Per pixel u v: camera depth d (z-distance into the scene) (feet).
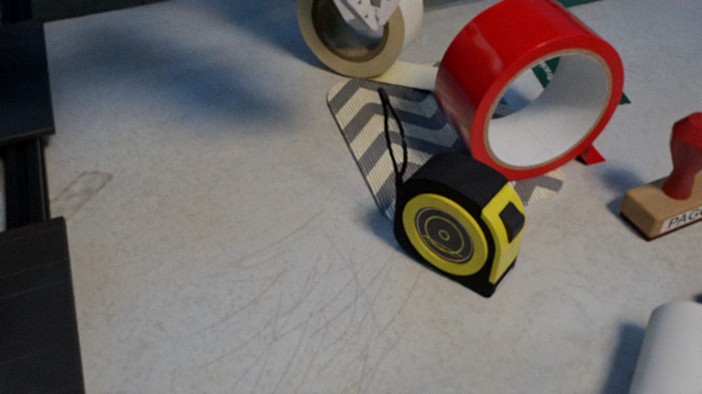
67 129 1.591
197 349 1.136
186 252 1.296
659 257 1.253
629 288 1.203
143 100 1.668
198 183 1.439
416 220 1.190
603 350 1.112
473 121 1.245
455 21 1.904
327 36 1.682
